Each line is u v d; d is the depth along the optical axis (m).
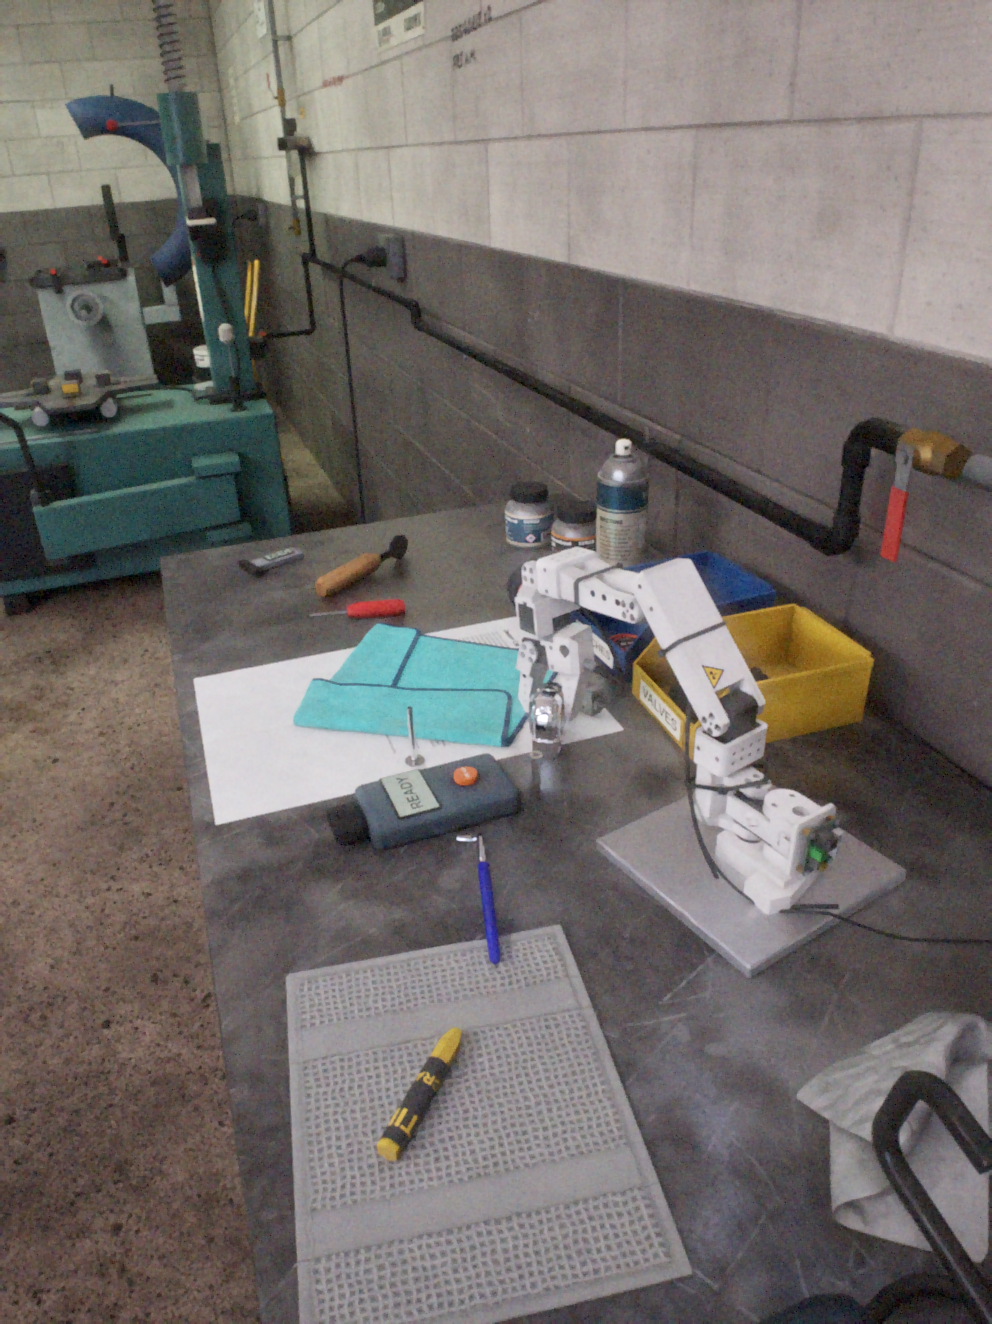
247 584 1.366
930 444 0.819
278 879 0.810
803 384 1.079
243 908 0.780
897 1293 0.476
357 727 0.999
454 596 1.300
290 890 0.797
